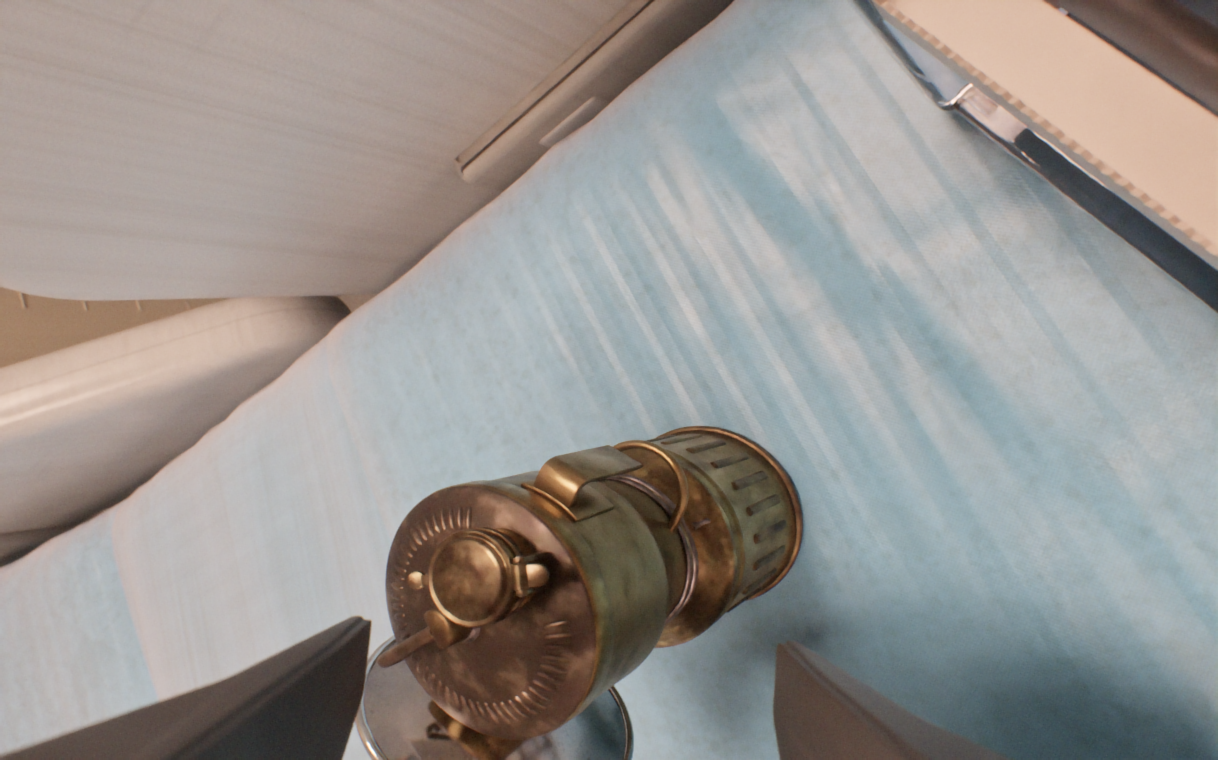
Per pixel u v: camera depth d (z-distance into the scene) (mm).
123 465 483
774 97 202
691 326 217
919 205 182
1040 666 172
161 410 425
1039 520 171
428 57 243
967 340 177
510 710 133
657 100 223
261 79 225
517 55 260
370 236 335
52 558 439
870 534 192
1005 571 176
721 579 167
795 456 202
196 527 372
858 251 191
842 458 195
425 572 141
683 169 217
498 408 262
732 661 213
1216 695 155
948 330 180
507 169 305
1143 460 160
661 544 157
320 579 320
